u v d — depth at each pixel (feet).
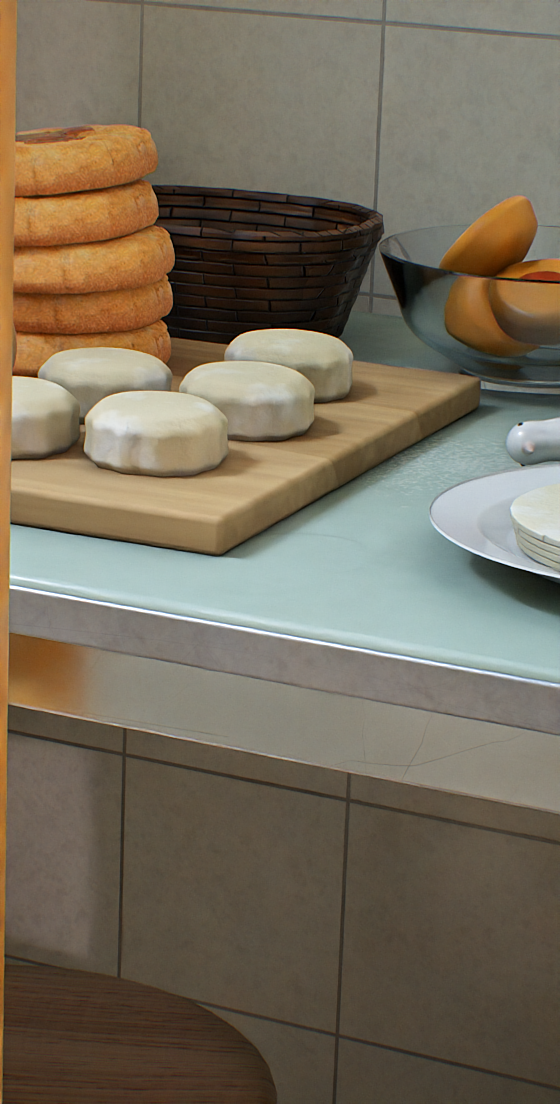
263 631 3.481
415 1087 5.731
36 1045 4.587
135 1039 4.614
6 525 1.934
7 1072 4.496
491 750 3.579
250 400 4.087
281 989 5.815
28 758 5.955
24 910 6.045
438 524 3.700
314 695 3.669
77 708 3.829
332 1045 5.793
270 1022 5.844
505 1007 5.603
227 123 5.435
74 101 5.564
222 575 3.650
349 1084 5.796
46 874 6.001
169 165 5.507
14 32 1.848
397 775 3.644
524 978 5.571
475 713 3.379
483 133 5.219
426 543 3.828
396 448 4.265
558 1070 5.584
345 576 3.666
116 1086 4.459
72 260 4.354
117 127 4.494
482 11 5.168
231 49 5.397
